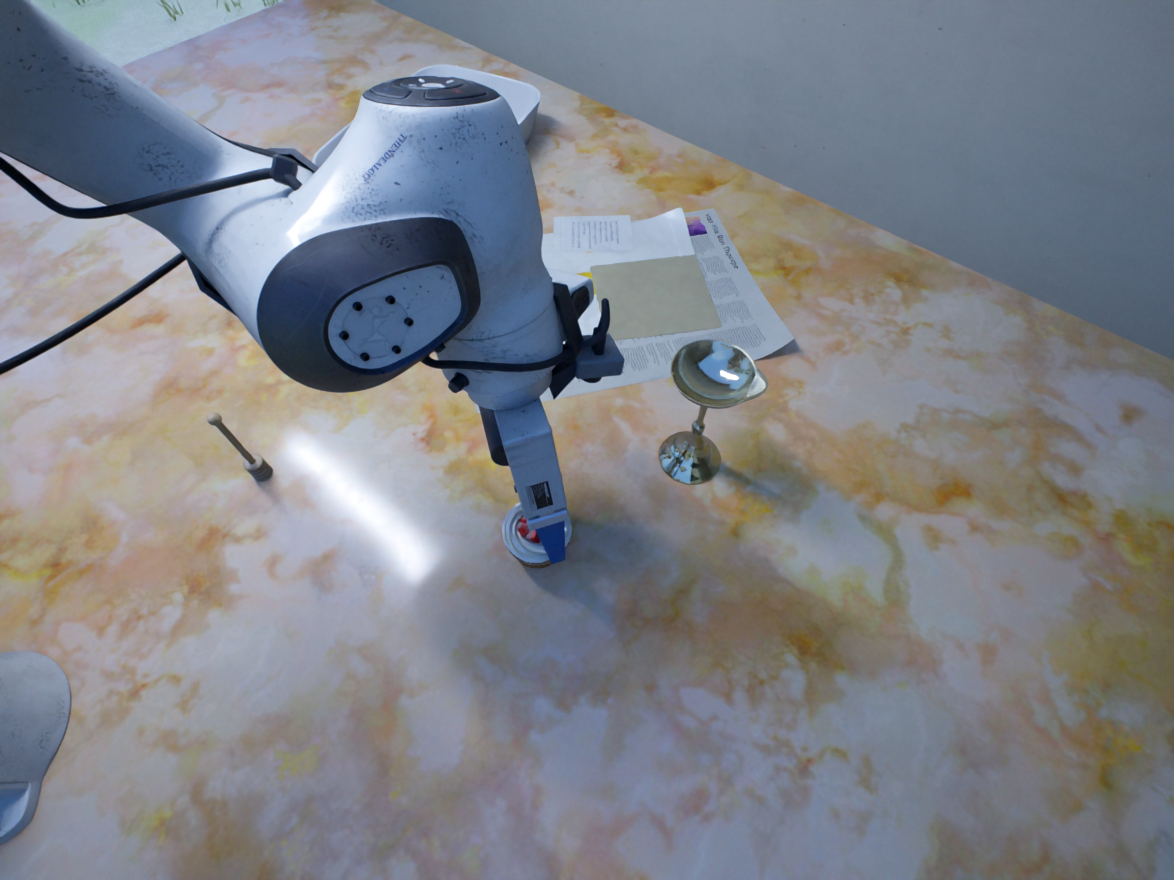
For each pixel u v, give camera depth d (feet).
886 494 2.035
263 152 1.152
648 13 3.740
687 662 1.745
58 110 0.877
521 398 1.362
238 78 3.684
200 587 1.896
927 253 2.697
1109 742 1.613
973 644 1.759
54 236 2.873
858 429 2.182
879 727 1.643
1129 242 2.820
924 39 2.858
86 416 2.276
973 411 2.217
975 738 1.624
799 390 2.285
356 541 1.974
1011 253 3.199
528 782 1.585
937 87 2.947
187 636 1.812
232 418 2.259
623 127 3.307
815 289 2.583
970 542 1.934
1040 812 1.529
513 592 1.870
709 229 2.813
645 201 2.941
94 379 2.377
